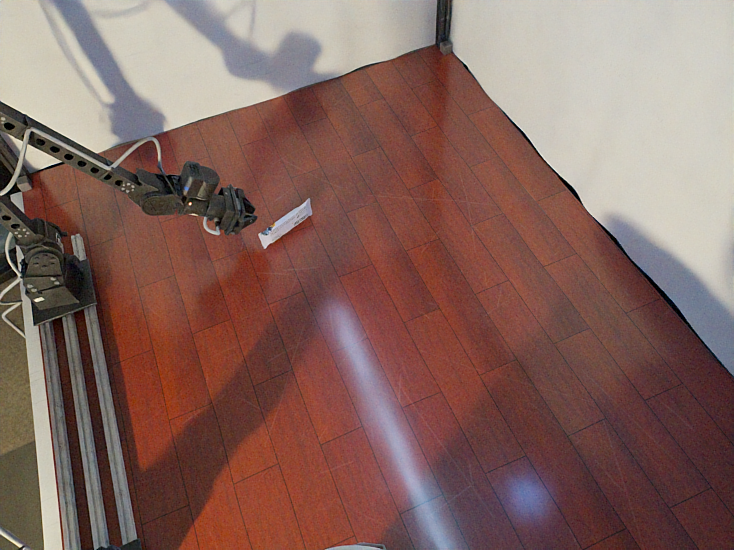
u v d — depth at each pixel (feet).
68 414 4.092
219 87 5.532
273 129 5.578
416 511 3.592
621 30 3.786
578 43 4.194
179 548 3.565
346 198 5.039
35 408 4.144
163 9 4.811
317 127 5.557
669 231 4.024
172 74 5.256
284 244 4.801
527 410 3.897
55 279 4.280
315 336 4.302
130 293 4.624
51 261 4.137
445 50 5.982
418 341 4.226
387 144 5.373
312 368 4.160
